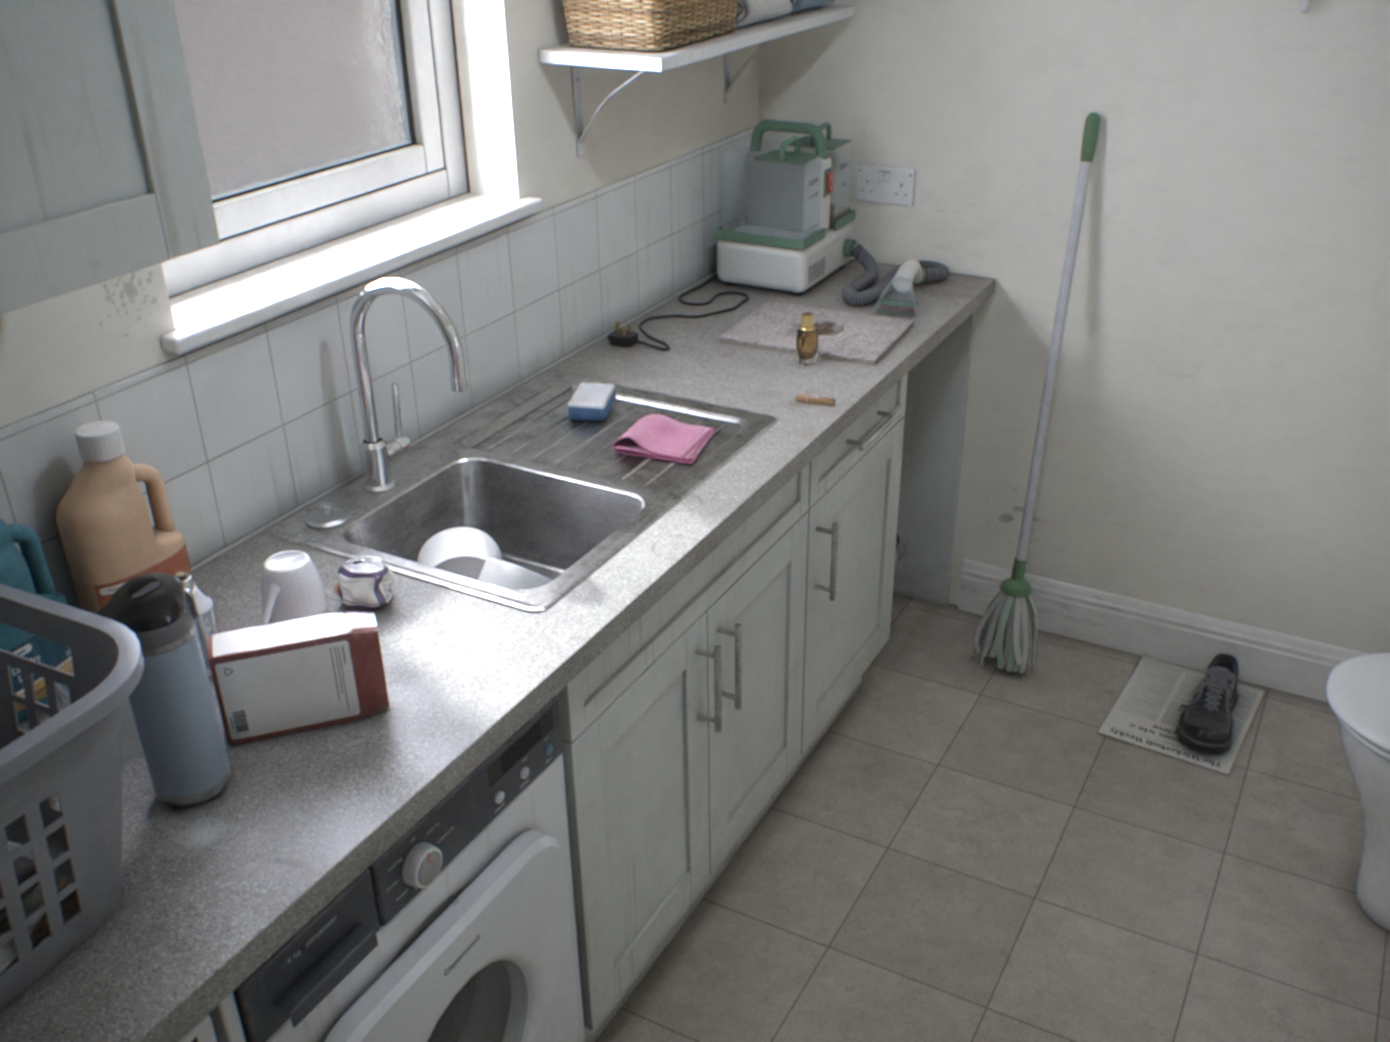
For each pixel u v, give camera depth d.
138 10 1.255
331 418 2.065
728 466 2.152
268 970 1.330
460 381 1.900
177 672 1.328
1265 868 2.587
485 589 1.803
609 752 1.920
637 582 1.819
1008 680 3.173
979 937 2.434
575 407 2.320
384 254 2.075
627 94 2.629
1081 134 2.816
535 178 2.416
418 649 1.675
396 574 1.848
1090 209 2.875
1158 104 2.716
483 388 2.405
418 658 1.657
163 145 1.313
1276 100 2.607
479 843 1.647
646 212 2.782
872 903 2.515
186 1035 1.247
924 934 2.443
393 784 1.435
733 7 2.462
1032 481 3.042
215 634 1.484
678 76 2.789
